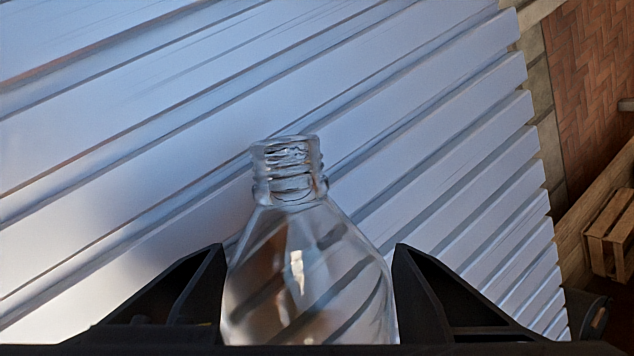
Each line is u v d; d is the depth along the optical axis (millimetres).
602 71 1827
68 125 121
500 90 238
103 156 139
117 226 135
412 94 198
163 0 129
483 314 97
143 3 126
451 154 224
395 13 189
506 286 286
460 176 232
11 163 115
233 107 149
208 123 145
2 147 113
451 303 107
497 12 235
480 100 229
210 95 155
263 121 157
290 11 154
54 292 129
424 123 207
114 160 141
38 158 119
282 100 160
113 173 131
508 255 289
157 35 141
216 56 142
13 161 115
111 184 131
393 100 192
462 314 105
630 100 1930
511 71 240
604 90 1874
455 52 210
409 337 104
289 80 160
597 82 1817
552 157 1713
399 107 195
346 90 177
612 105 1949
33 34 112
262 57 152
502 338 89
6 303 131
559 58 1595
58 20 115
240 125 152
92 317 136
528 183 276
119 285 139
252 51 149
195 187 159
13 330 123
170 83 136
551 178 1743
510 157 257
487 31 221
